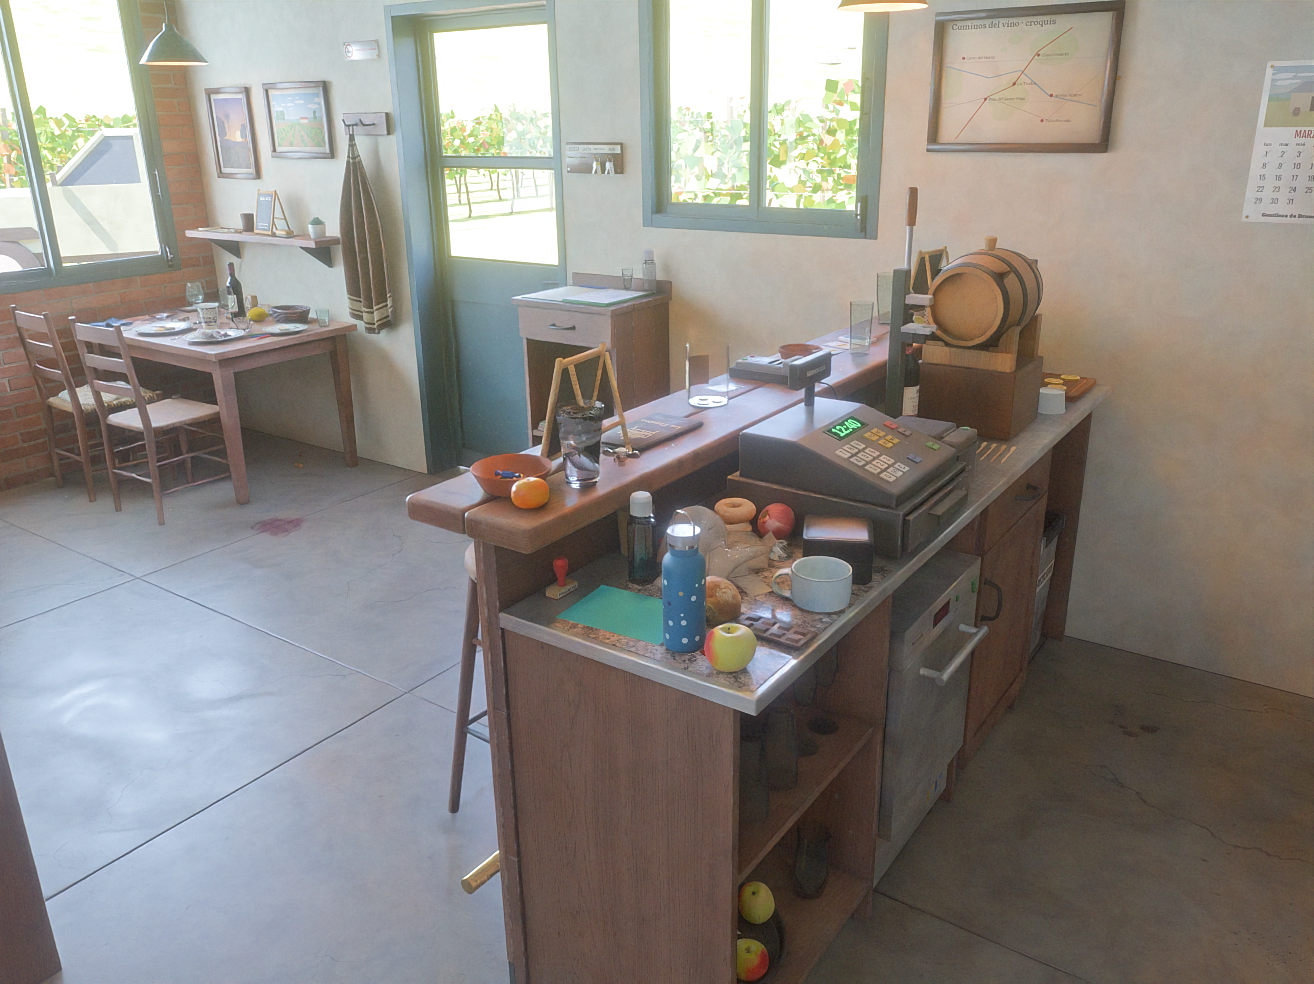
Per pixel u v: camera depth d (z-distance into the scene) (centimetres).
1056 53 308.2
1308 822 262.9
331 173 509.7
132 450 546.9
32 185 507.5
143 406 451.4
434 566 421.5
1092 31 301.2
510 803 195.4
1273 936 227.1
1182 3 287.5
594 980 197.3
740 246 389.3
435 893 243.6
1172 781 279.8
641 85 394.2
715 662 159.0
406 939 230.2
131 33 528.6
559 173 428.4
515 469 194.6
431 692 329.0
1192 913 233.9
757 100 369.5
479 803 275.4
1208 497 319.3
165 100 548.3
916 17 329.5
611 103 404.5
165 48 471.5
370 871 251.1
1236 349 303.7
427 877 248.8
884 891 242.1
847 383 264.1
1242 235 294.8
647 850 178.2
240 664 347.9
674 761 168.3
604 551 205.0
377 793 280.1
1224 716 309.2
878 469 204.2
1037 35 309.8
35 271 515.0
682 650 166.1
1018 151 320.8
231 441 481.0
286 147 521.9
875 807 221.8
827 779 198.9
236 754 298.4
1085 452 331.7
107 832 266.5
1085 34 302.4
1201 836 258.5
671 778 169.8
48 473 533.1
